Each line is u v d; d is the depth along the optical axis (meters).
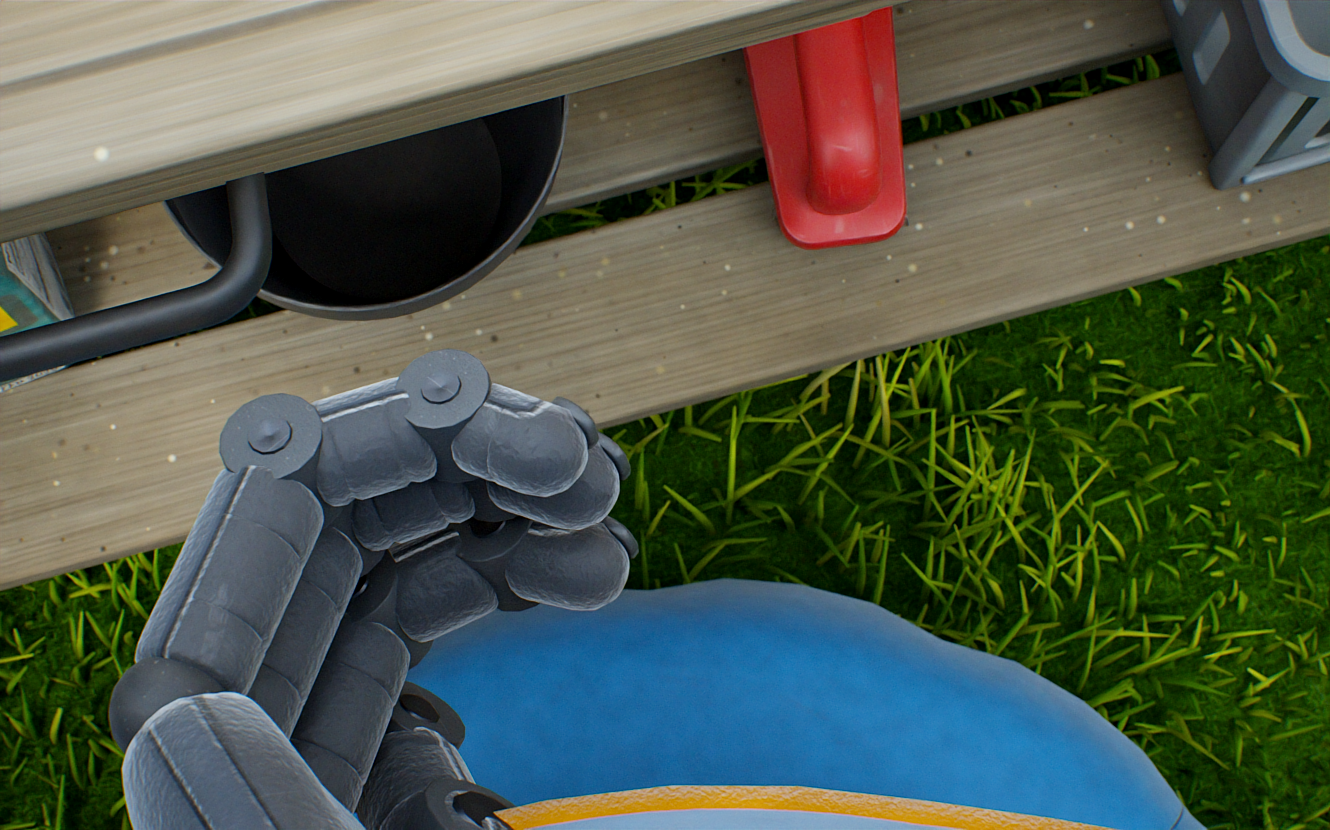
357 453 0.469
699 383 1.164
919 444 1.373
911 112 1.190
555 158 1.045
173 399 1.164
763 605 1.232
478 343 1.167
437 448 0.472
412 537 0.496
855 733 1.194
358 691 0.496
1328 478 1.393
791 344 1.167
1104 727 1.242
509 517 0.498
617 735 1.194
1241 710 1.375
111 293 1.171
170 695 0.446
